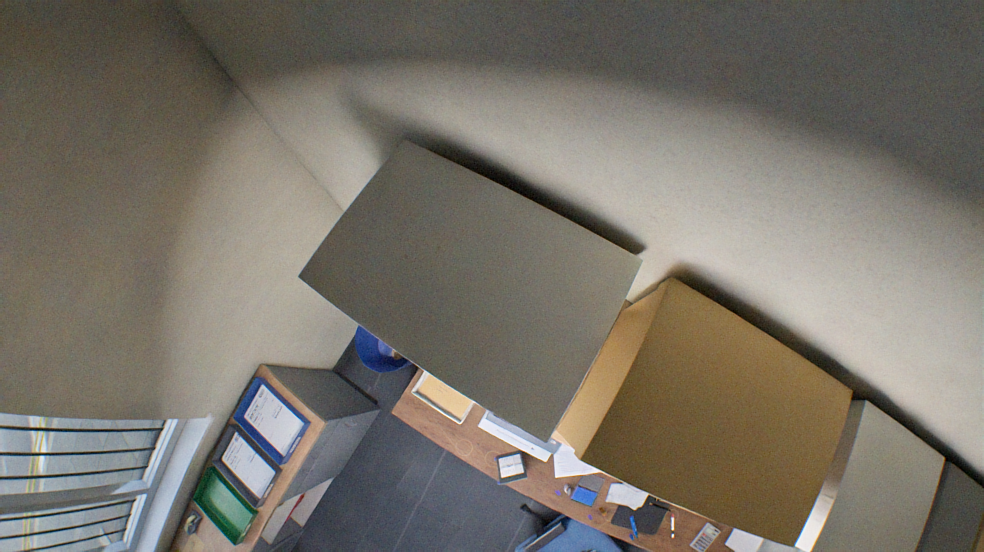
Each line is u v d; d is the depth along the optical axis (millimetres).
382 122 501
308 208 1285
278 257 1249
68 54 288
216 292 1009
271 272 1247
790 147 180
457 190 434
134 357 732
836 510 260
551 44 231
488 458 1379
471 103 350
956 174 92
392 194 435
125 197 571
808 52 124
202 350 1028
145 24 417
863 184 155
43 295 400
